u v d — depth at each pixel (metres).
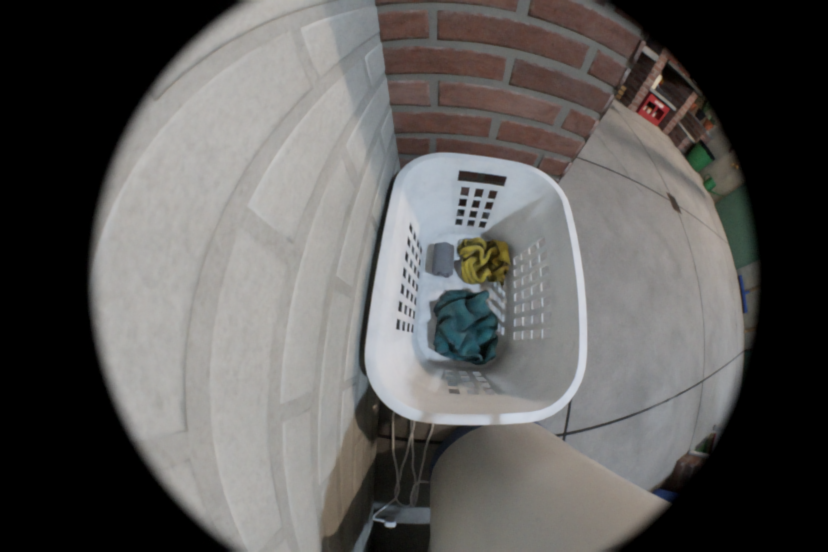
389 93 0.296
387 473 0.431
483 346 0.504
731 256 0.599
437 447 0.457
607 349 0.511
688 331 0.489
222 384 0.075
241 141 0.073
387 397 0.271
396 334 0.378
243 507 0.050
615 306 0.550
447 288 0.578
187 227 0.055
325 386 0.205
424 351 0.531
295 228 0.144
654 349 0.491
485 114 0.325
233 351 0.087
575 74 0.188
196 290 0.064
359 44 0.145
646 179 0.745
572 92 0.223
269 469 0.092
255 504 0.061
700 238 0.639
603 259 0.599
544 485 0.159
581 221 0.643
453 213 0.548
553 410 0.255
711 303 0.510
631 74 0.797
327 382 0.211
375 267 0.390
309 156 0.142
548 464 0.202
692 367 0.433
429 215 0.529
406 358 0.411
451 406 0.286
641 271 0.583
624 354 0.500
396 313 0.374
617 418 0.435
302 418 0.153
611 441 0.410
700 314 0.503
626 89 0.977
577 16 0.086
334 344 0.232
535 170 0.384
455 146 0.418
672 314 0.522
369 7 0.119
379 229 0.393
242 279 0.096
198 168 0.053
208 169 0.059
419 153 0.449
